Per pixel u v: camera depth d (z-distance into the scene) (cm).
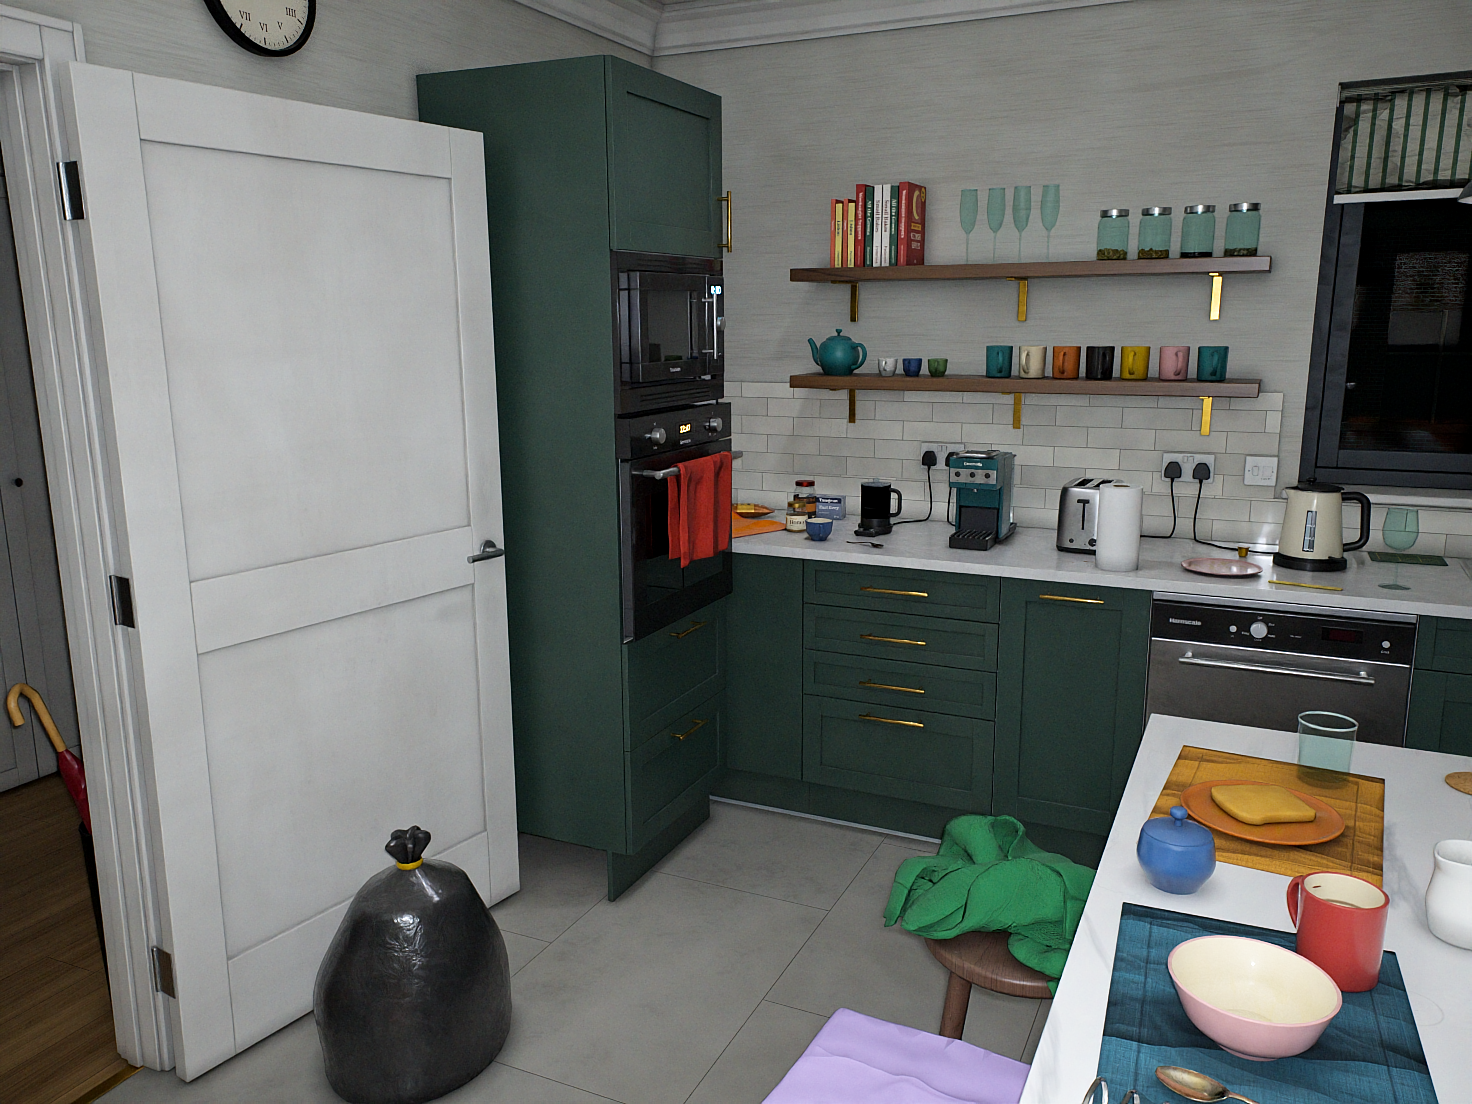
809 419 400.1
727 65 389.9
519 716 320.9
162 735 231.9
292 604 253.1
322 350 253.7
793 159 386.1
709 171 323.1
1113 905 136.7
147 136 216.9
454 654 295.5
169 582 229.5
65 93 207.2
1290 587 291.9
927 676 337.8
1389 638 282.9
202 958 244.9
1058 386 340.3
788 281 394.8
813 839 355.9
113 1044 260.3
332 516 260.4
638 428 292.7
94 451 223.4
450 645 294.0
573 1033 261.5
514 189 289.9
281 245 242.9
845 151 378.1
